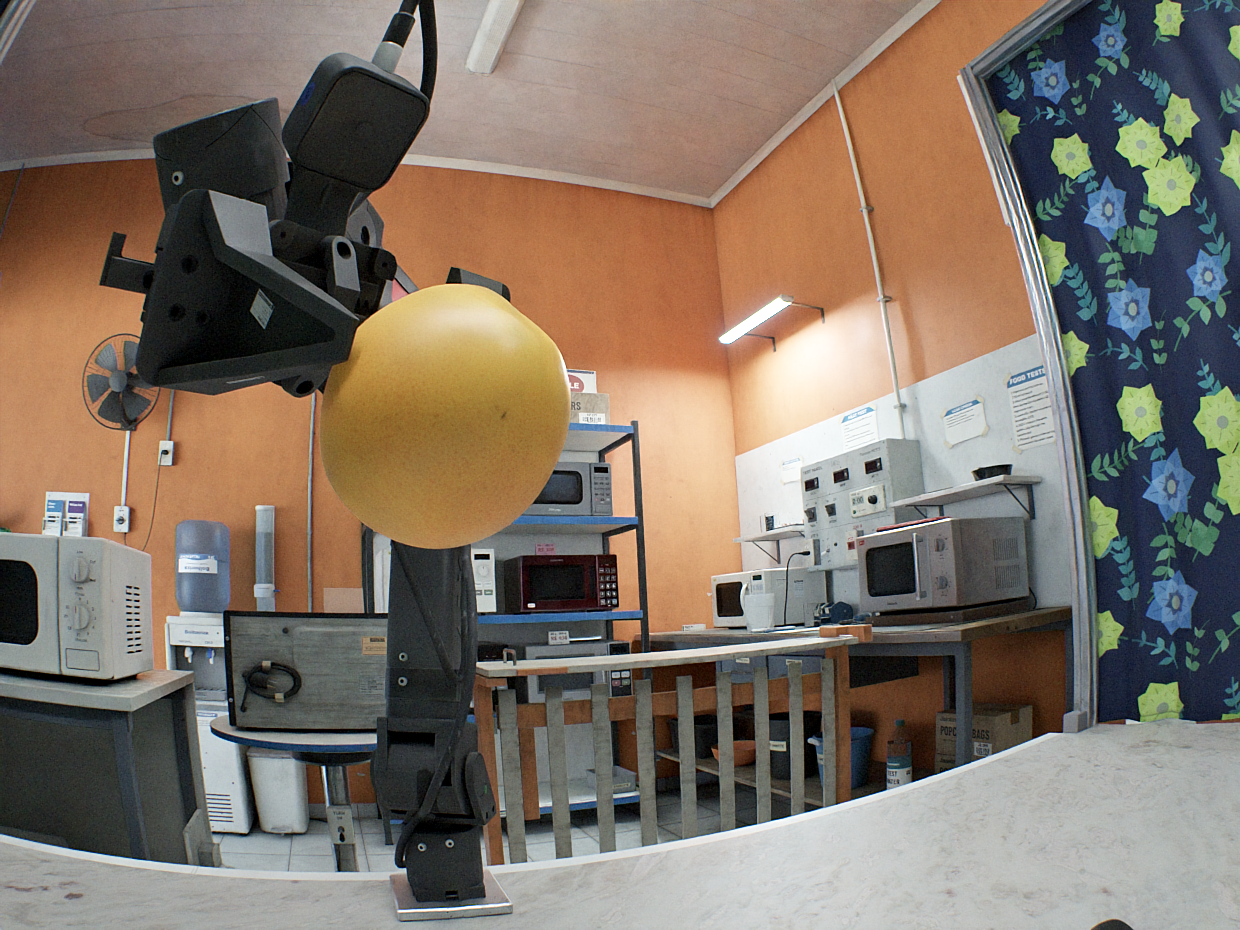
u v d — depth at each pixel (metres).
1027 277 0.973
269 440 3.273
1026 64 0.953
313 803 3.022
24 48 2.006
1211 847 0.340
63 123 2.674
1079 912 0.334
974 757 2.111
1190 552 0.741
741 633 2.931
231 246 0.181
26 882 0.339
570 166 4.056
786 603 3.081
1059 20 0.835
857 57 3.051
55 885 0.357
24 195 2.833
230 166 0.254
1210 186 0.662
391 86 0.242
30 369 2.783
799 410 3.672
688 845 0.648
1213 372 0.709
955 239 2.642
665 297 4.253
